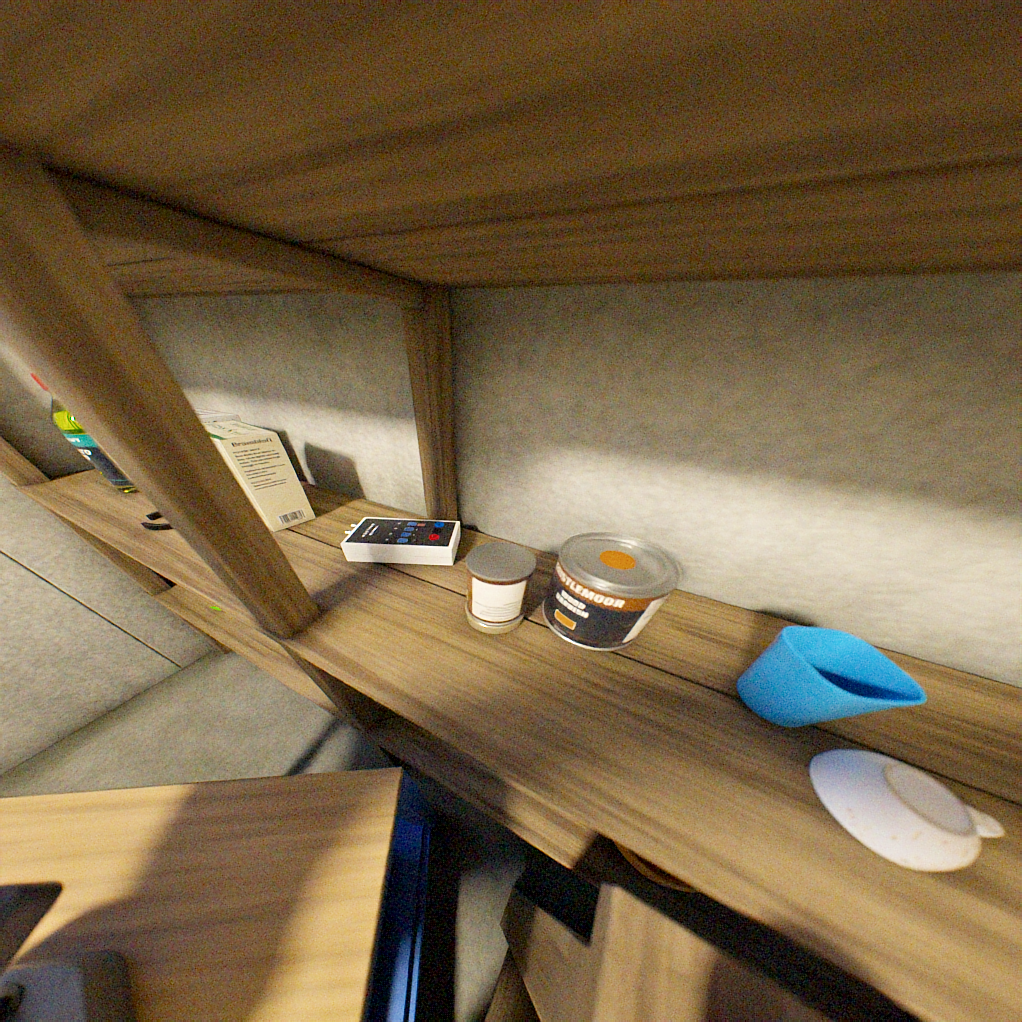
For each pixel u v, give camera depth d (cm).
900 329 20.6
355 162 10.5
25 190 11.2
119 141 10.1
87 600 73.8
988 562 25.9
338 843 28.1
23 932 15.6
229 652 105.3
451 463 42.5
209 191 13.1
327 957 22.8
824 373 23.3
